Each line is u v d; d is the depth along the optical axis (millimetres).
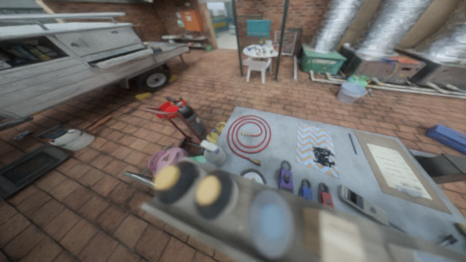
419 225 442
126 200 972
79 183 1074
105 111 1845
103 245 786
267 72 2904
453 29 2143
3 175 1100
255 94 2159
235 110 960
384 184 544
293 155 659
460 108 1791
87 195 1002
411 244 279
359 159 637
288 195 356
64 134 1224
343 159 638
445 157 556
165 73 2387
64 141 1215
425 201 494
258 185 377
